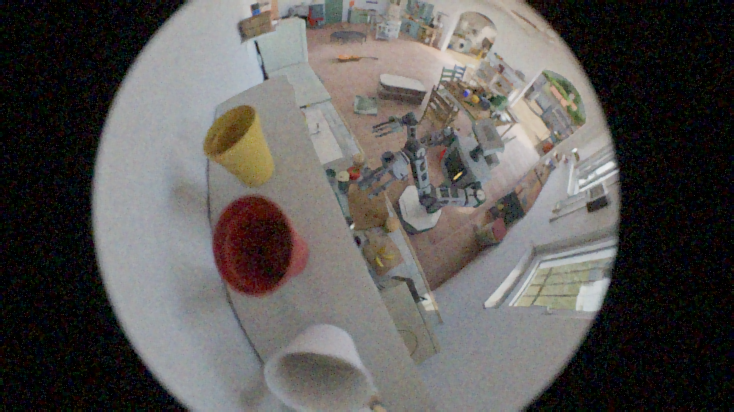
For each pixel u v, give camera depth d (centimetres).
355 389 10.2
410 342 55.6
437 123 192.6
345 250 22.4
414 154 62.3
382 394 14.8
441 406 24.0
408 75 301.4
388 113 248.0
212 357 8.2
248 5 70.4
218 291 17.0
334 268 21.6
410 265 93.8
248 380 10.1
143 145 7.3
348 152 113.3
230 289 18.8
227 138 18.5
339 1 351.2
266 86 32.4
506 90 294.4
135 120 5.1
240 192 23.6
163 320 5.3
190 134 18.7
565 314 20.4
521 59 174.9
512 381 15.7
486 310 72.2
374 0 370.4
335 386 11.7
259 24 49.6
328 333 15.2
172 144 13.5
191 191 18.2
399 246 96.9
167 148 12.3
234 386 7.5
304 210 23.6
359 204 102.2
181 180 15.7
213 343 9.9
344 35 335.1
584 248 32.3
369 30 435.2
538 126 378.2
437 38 391.7
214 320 12.7
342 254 22.2
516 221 179.1
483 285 105.1
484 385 22.8
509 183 233.6
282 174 25.0
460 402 21.4
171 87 10.7
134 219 5.8
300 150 26.5
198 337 8.4
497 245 161.5
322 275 21.2
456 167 91.4
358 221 98.1
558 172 169.5
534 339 24.4
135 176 6.3
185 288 10.7
